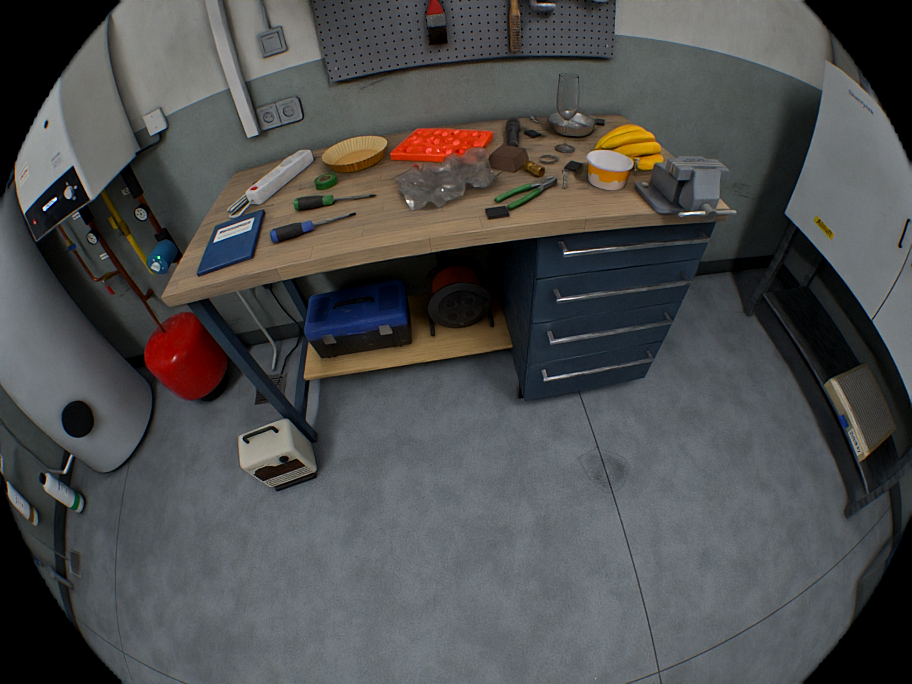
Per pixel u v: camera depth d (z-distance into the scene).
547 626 0.996
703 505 1.168
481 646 0.974
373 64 0.944
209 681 0.828
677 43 0.944
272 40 0.821
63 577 0.899
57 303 1.000
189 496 1.326
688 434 1.350
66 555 1.030
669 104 1.138
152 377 1.754
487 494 1.297
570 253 0.822
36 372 0.870
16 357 0.750
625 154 0.867
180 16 0.648
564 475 1.314
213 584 1.096
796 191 1.123
